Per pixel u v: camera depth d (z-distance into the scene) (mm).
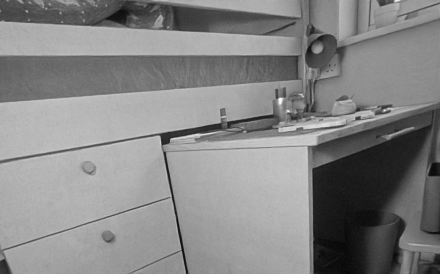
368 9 1337
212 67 1126
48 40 770
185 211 1090
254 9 1168
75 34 805
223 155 841
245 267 938
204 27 1864
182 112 1059
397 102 1240
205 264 1110
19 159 800
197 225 1062
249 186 806
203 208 1000
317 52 1183
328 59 1202
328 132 636
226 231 948
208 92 1111
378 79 1263
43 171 822
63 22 793
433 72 1123
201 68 1098
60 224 877
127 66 925
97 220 951
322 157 690
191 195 1027
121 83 924
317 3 1339
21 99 778
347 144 750
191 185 1007
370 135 817
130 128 952
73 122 845
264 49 1243
